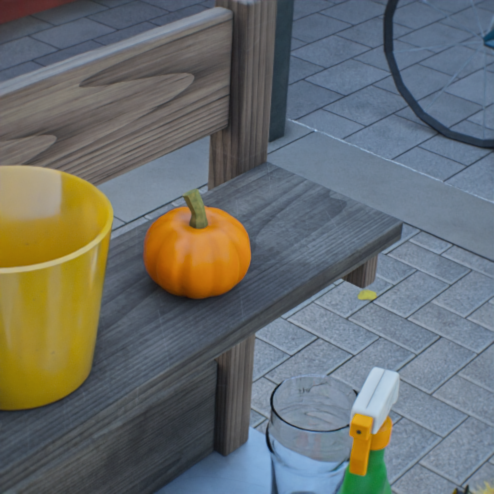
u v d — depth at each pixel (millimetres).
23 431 754
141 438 1138
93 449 1083
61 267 710
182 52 970
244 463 1244
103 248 742
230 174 1081
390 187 3623
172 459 1196
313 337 2932
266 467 1240
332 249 966
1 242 825
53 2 4570
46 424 761
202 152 3758
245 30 1003
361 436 968
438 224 3444
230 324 868
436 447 2595
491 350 2920
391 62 3954
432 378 2811
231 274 873
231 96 1043
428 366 2851
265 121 1072
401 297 3104
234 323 869
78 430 766
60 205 810
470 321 3024
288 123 3975
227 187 1047
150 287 904
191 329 860
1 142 852
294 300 919
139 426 1128
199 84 1003
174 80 975
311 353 2874
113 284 905
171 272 865
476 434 2640
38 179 808
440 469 2534
